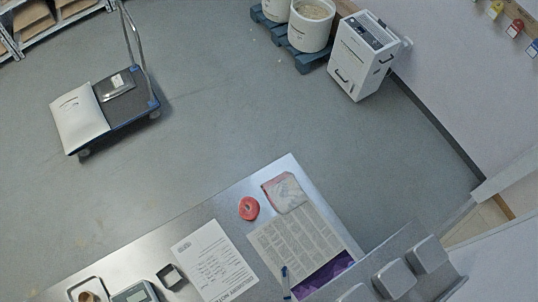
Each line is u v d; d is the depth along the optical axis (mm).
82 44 2878
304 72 2696
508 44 1626
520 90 1691
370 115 2565
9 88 2669
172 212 2217
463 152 2366
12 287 1931
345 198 2275
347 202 2262
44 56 2826
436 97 2375
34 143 2426
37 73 2737
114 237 2131
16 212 2173
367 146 2449
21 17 2565
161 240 1293
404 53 2449
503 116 1893
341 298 662
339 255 1276
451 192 2293
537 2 1342
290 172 1416
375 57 2097
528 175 1885
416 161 2400
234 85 2668
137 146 2426
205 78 2697
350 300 657
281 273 1235
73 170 2333
